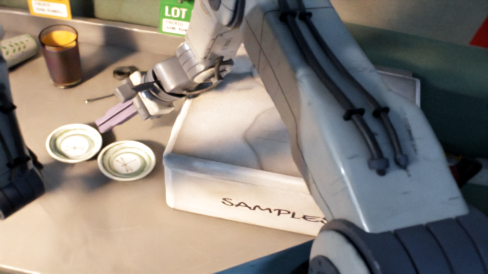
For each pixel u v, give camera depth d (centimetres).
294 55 39.8
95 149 98.3
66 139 99.7
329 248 33.1
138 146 99.4
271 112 85.8
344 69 38.4
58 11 106.2
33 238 87.4
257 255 90.2
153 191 95.8
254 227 93.5
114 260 86.8
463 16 99.2
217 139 81.3
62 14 106.8
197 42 69.0
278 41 41.2
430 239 31.1
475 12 97.8
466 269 30.2
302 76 38.6
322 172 35.6
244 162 79.2
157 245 89.4
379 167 32.9
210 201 88.4
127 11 111.5
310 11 43.3
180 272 86.8
